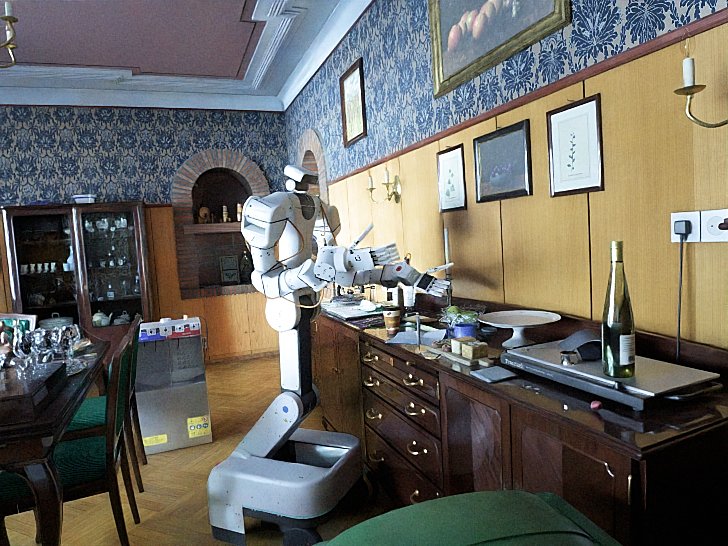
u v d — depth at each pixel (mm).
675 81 1283
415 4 2582
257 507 1923
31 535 2189
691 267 1293
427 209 2633
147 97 4996
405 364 1816
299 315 1955
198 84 4804
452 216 2405
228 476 1972
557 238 1755
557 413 1060
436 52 2409
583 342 1296
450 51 2308
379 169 3181
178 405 3110
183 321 3260
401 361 1847
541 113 1770
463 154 2259
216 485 2003
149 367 3251
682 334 1333
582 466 1022
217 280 5732
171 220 5151
